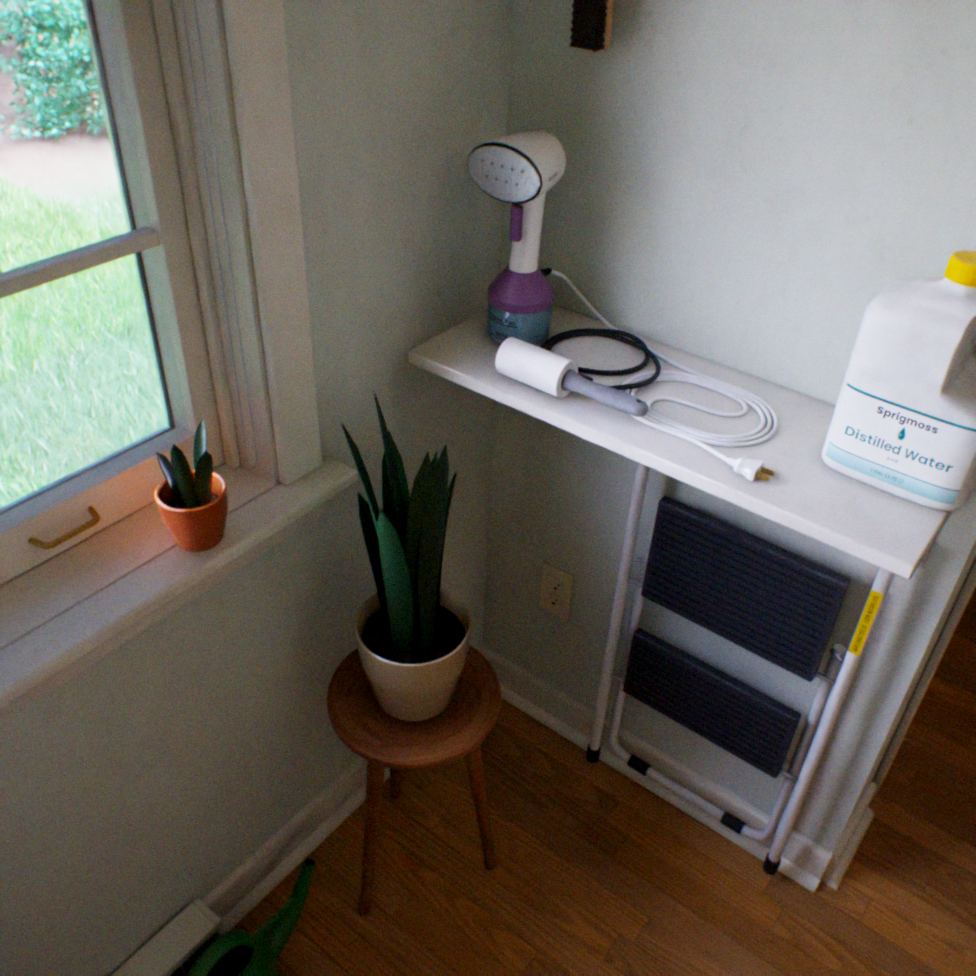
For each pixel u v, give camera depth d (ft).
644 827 5.849
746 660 5.150
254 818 5.156
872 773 5.435
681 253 4.246
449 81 4.062
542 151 3.873
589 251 4.550
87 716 3.834
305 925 5.267
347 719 4.595
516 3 4.181
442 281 4.589
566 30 4.092
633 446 3.792
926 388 3.305
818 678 4.893
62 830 3.981
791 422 3.982
